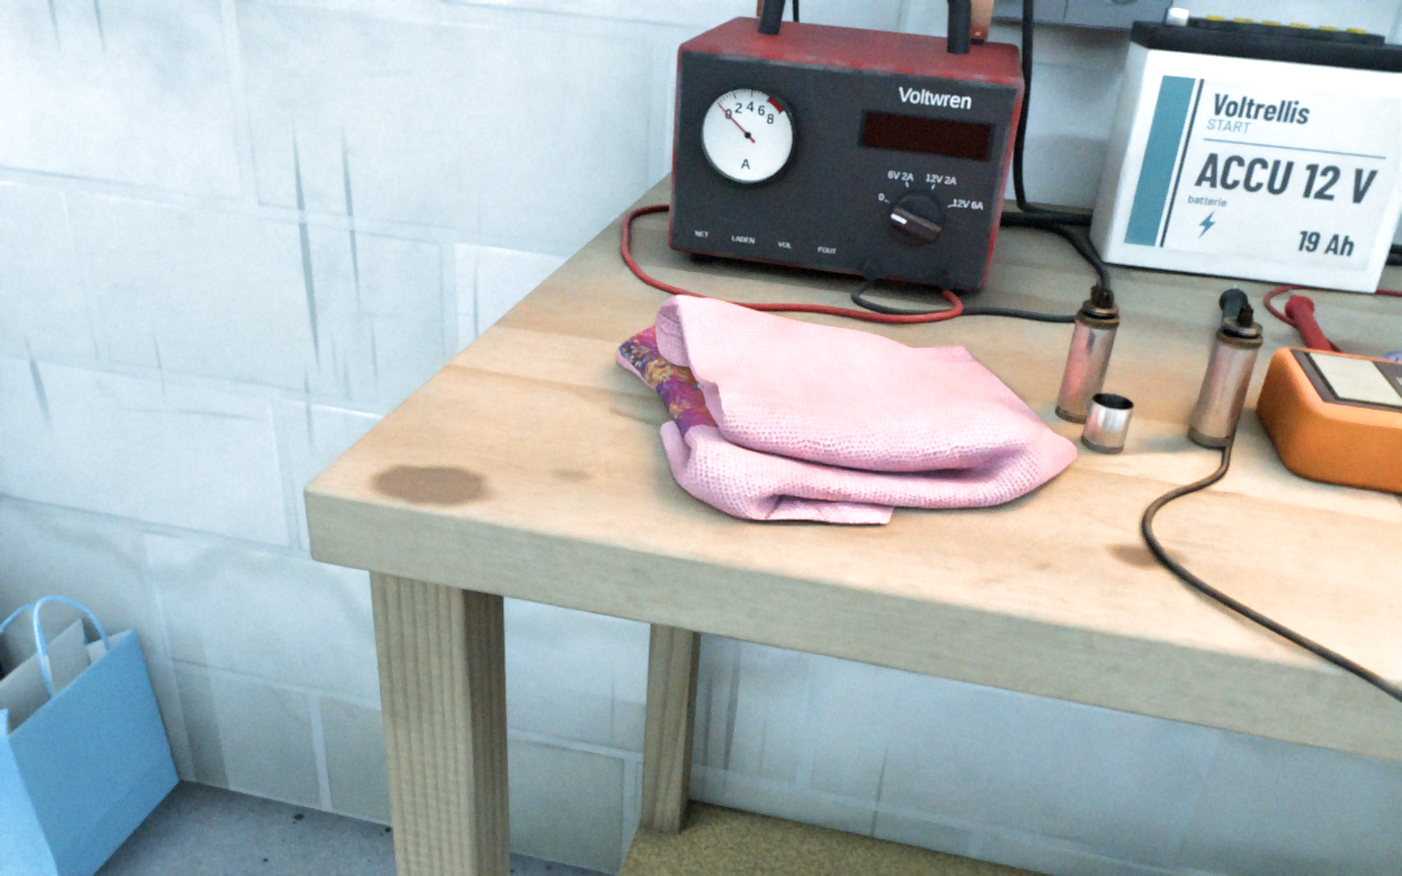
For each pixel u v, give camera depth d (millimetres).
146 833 1398
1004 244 806
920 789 1233
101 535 1316
